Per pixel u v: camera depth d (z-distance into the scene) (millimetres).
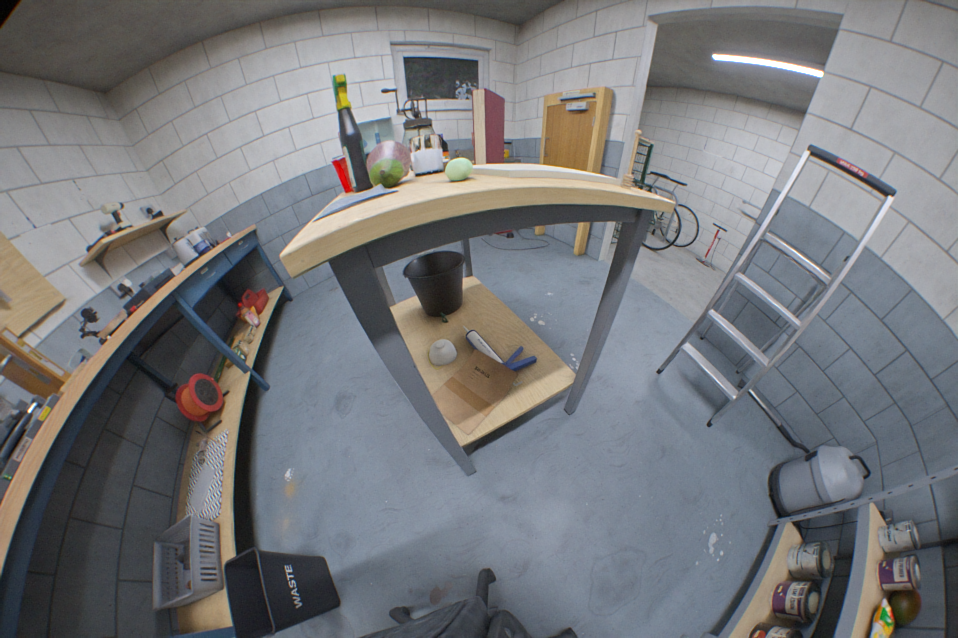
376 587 547
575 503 792
